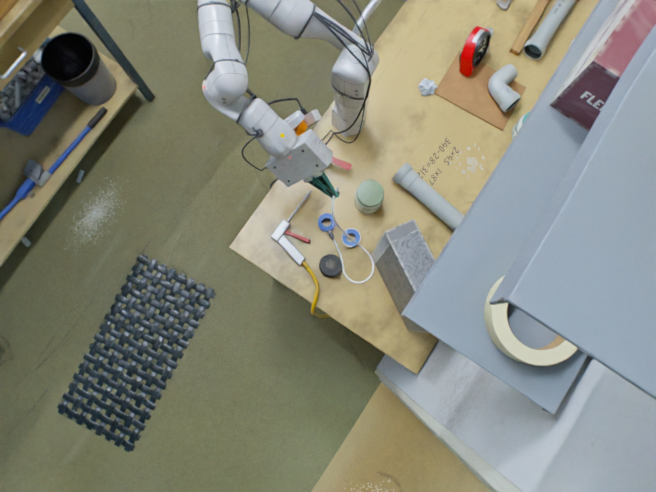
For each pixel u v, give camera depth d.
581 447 0.454
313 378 2.038
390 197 1.344
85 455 1.980
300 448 1.991
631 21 0.466
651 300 0.220
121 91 2.071
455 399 0.885
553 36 1.431
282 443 1.994
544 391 0.503
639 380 0.214
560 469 0.463
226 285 2.102
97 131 2.040
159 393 2.022
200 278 2.107
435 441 1.997
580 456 0.447
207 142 2.212
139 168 2.190
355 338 2.066
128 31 2.307
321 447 1.992
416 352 1.274
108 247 2.129
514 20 1.439
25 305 2.084
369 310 1.292
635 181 0.230
